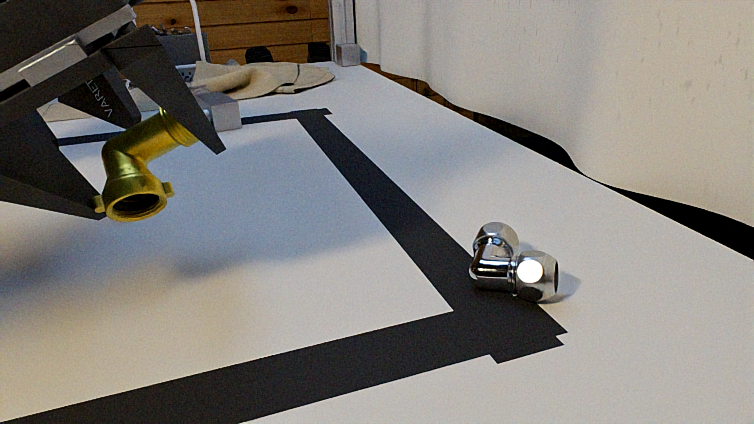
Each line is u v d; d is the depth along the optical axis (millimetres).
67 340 248
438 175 427
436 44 692
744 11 302
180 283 290
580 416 194
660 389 205
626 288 269
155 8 1791
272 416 200
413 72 814
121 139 281
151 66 202
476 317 251
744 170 323
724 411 194
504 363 222
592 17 392
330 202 385
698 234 319
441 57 679
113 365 230
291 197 397
